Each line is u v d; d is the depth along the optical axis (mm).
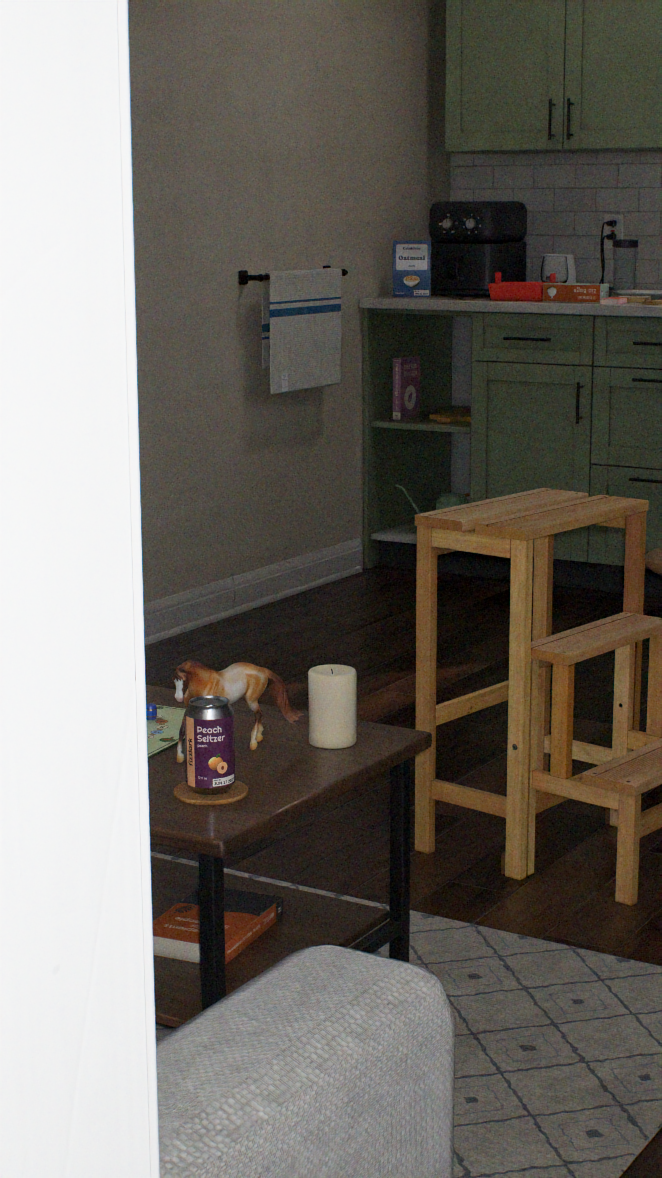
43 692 389
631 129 5557
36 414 377
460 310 5637
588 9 5565
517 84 5736
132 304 409
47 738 392
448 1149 1431
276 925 2644
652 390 5384
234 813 2295
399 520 6182
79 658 398
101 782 410
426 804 3353
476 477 5744
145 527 4972
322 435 5727
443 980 2805
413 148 6031
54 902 400
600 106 5604
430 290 5840
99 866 413
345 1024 1324
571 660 3123
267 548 5520
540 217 6114
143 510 4956
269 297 5294
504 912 3089
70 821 402
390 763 2546
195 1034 1297
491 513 3259
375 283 5910
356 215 5760
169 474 5042
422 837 3374
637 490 5470
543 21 5650
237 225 5195
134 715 418
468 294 5868
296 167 5429
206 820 2269
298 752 2551
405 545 6018
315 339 5483
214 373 5176
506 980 2803
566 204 6056
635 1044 2585
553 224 6094
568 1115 2383
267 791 2381
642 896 3157
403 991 1386
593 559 5581
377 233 5887
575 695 4459
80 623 397
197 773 2338
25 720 385
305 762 2505
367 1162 1310
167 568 5082
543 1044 2587
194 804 2330
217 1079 1229
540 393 5580
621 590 5632
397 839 2669
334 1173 1267
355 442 5910
